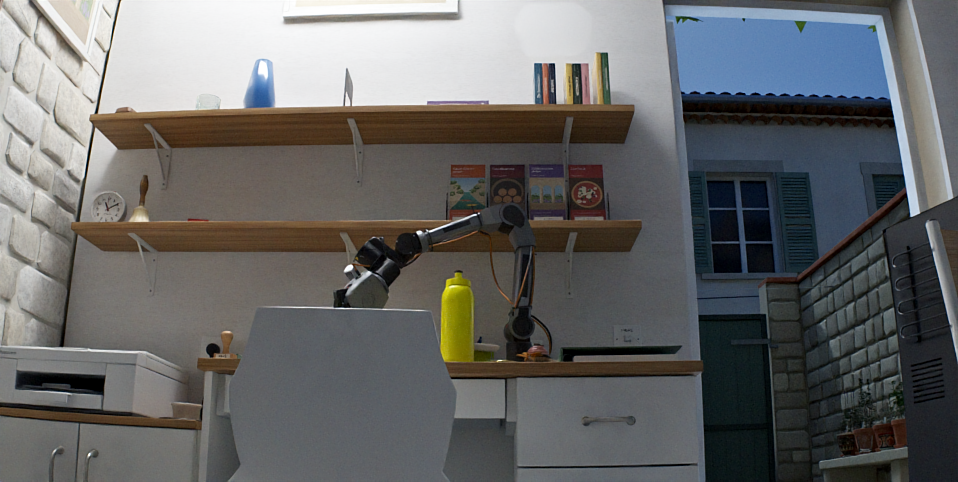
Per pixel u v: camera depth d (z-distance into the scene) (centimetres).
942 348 180.1
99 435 184.0
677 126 282.8
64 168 242.0
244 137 249.0
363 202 249.0
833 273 526.8
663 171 249.3
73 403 187.3
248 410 149.9
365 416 148.9
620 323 235.9
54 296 233.3
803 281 580.3
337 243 236.1
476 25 266.2
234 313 239.8
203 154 255.4
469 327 183.6
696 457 172.6
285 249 242.2
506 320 237.1
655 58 261.0
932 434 179.3
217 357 182.3
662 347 180.3
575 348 181.1
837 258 516.6
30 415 185.6
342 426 148.3
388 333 152.0
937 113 253.2
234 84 262.5
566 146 243.2
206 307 240.6
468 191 237.2
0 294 203.9
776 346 574.8
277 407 149.2
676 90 287.1
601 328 235.6
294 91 260.9
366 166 252.4
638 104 256.2
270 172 252.8
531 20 266.2
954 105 254.0
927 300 186.8
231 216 248.9
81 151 250.5
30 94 220.0
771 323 582.5
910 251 194.1
